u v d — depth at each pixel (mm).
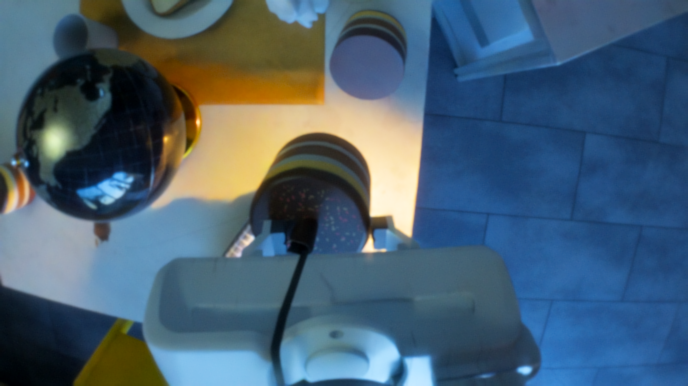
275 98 557
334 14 525
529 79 1206
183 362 173
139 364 805
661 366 1361
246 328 190
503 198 1295
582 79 1184
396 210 572
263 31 539
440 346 179
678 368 1356
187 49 555
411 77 532
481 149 1271
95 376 733
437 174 1303
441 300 206
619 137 1206
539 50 526
